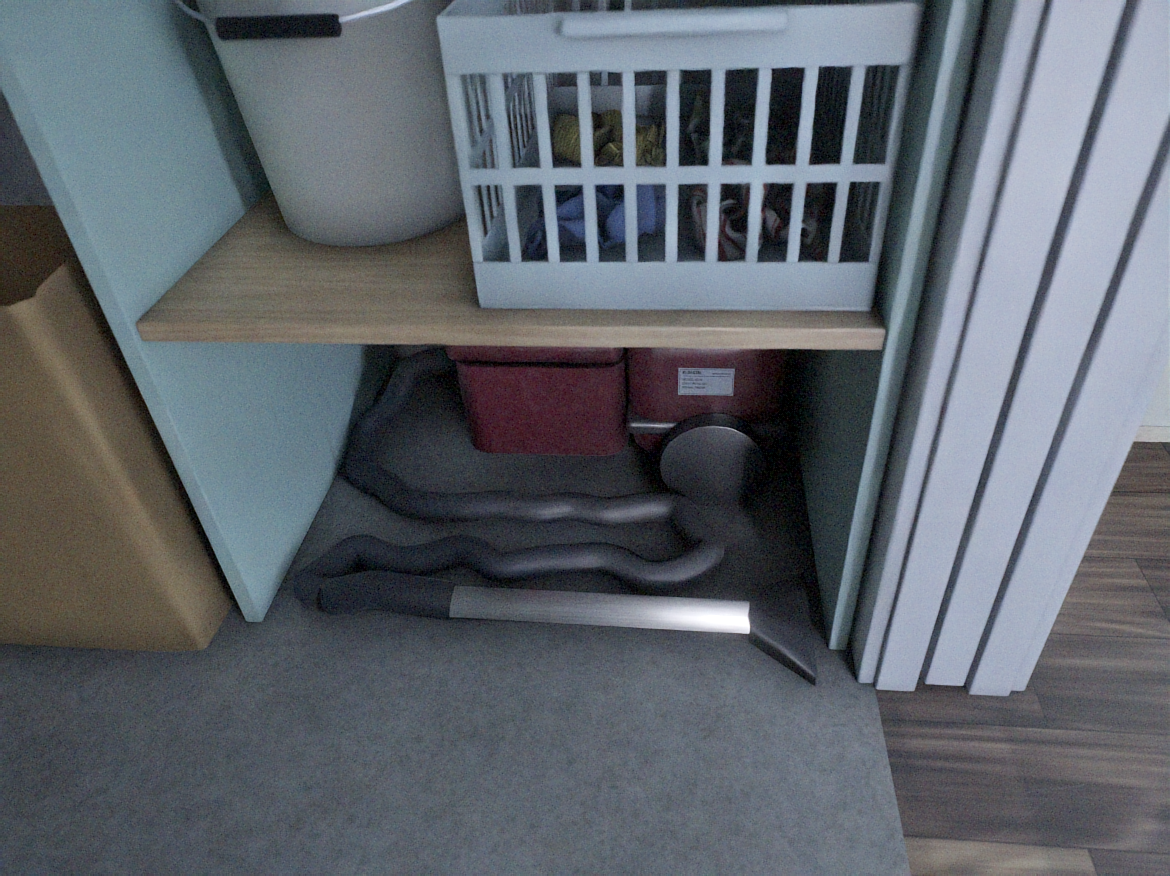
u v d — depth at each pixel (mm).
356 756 755
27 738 784
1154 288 518
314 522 997
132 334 666
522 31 530
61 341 653
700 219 702
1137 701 763
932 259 573
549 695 795
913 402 614
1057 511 633
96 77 618
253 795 730
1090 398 570
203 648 856
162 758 762
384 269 719
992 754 729
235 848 694
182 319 666
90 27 611
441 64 694
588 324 632
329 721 784
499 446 1015
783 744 745
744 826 689
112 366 715
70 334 666
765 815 696
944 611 718
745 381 907
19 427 683
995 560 669
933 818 688
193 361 748
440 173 744
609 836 688
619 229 672
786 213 718
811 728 756
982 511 640
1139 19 430
